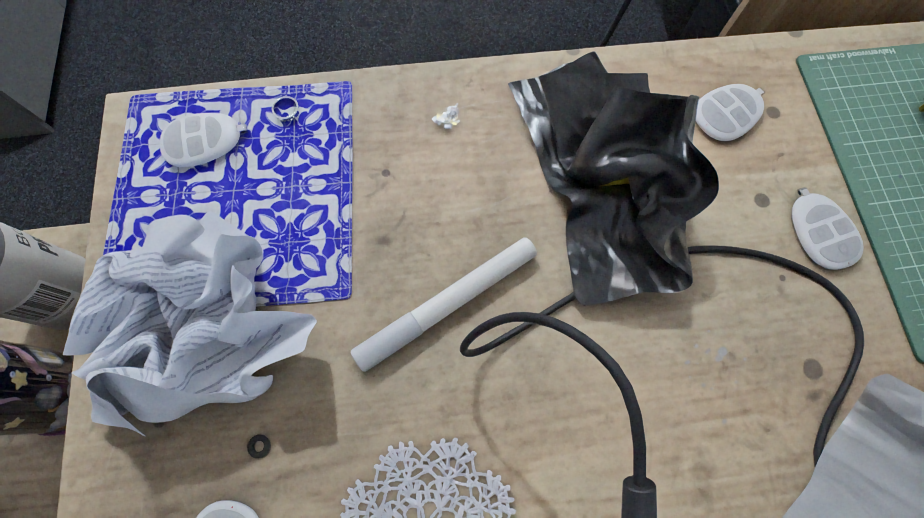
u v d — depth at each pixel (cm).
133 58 146.3
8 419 32.0
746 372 31.3
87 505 28.5
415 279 32.9
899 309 32.3
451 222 34.2
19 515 37.2
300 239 33.6
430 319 30.6
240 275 27.3
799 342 31.9
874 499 23.1
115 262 29.7
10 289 33.5
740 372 31.3
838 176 35.6
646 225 31.1
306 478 29.1
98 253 33.3
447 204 34.6
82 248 43.9
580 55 38.6
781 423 30.3
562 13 152.7
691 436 30.1
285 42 148.4
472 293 31.3
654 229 30.3
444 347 31.6
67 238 44.1
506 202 34.7
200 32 149.3
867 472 25.1
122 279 28.1
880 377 25.7
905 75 38.0
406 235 33.9
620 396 30.7
